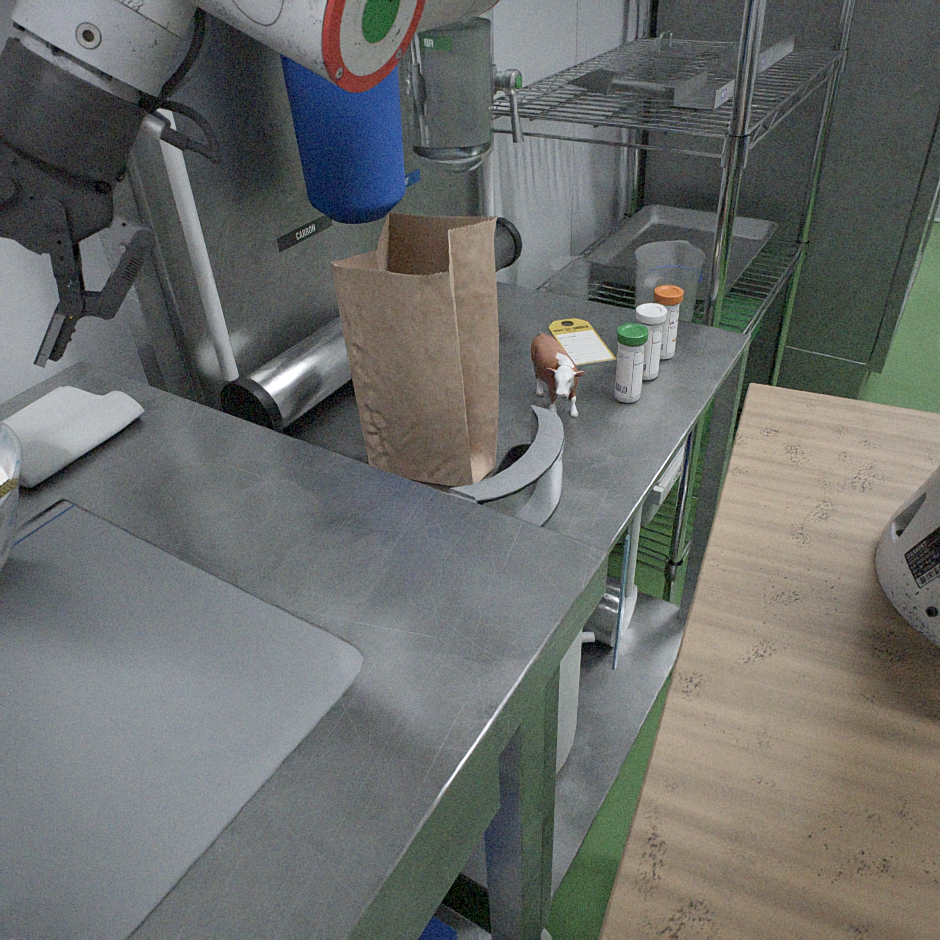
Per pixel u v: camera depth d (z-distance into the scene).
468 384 0.790
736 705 0.419
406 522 0.542
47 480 0.603
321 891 0.345
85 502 0.578
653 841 0.362
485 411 0.813
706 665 0.441
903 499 0.545
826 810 0.369
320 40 0.347
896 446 0.595
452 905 1.171
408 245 0.740
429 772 0.389
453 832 0.490
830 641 0.450
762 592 0.483
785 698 0.421
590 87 1.196
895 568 0.465
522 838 0.658
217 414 0.666
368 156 0.731
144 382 0.863
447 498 0.561
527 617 0.468
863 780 0.380
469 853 0.532
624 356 0.917
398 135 0.750
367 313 0.707
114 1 0.375
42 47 0.384
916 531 0.455
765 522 0.534
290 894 0.344
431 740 0.404
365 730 0.411
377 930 0.357
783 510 0.543
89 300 0.464
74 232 0.441
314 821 0.371
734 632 0.459
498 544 0.520
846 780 0.381
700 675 0.436
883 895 0.336
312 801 0.380
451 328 0.693
